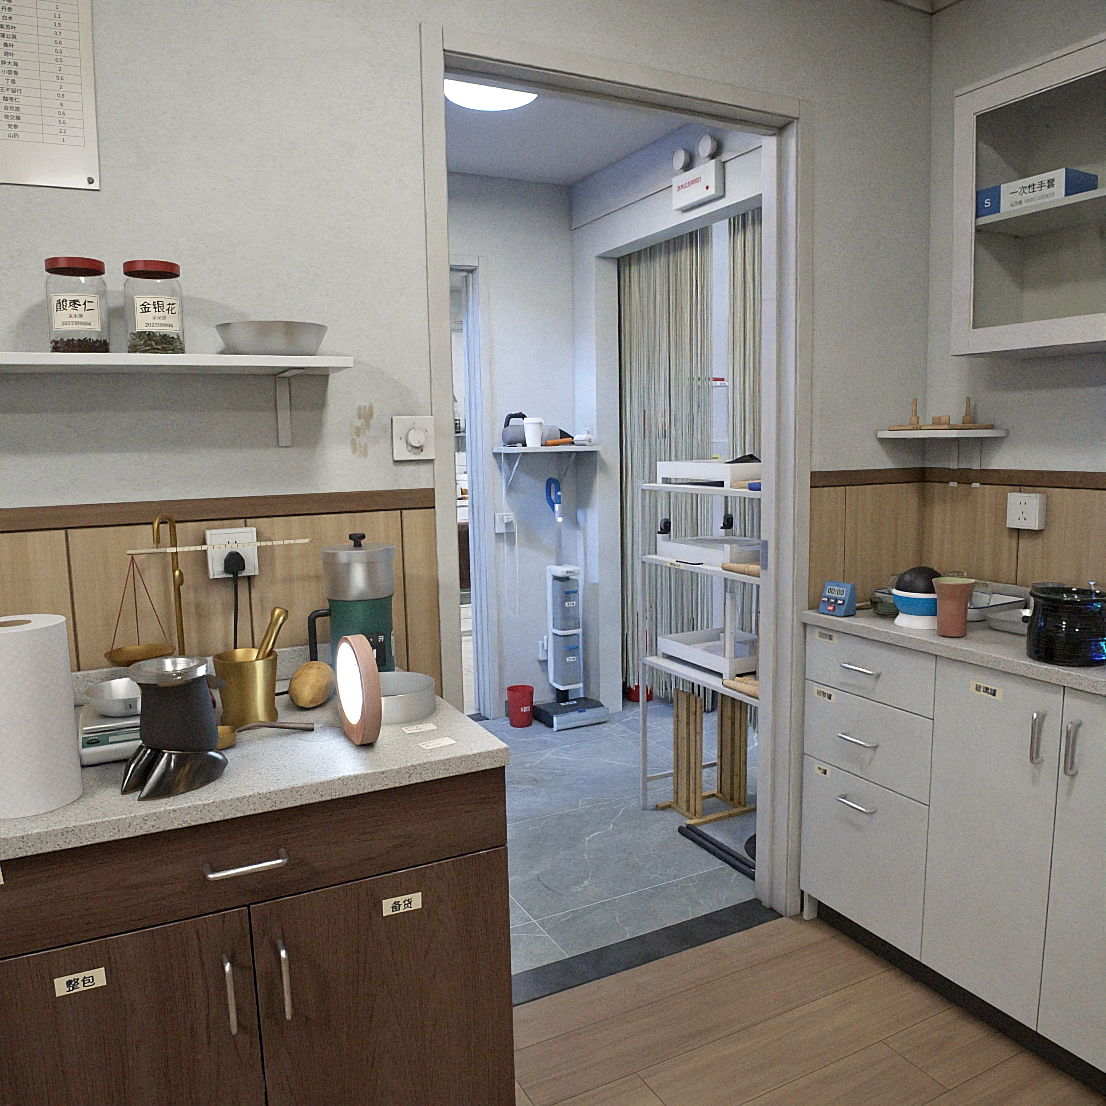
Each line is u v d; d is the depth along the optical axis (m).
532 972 2.161
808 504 2.258
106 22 1.449
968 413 2.243
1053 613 1.676
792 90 2.112
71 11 1.420
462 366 7.833
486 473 4.024
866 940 2.228
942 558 2.419
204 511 1.605
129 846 1.089
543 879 2.634
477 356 3.974
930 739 1.943
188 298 1.559
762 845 2.454
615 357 4.047
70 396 1.491
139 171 1.500
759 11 2.045
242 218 1.585
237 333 1.461
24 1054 1.055
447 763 1.260
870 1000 2.016
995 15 2.133
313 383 1.675
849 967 2.148
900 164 2.297
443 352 1.775
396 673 1.557
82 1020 1.083
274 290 1.625
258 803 1.143
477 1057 1.352
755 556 2.704
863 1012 1.973
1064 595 1.766
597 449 3.974
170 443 1.572
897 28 2.246
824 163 2.180
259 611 1.671
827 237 2.208
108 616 1.551
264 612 1.675
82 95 1.443
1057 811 1.680
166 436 1.568
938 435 2.168
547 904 2.489
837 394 2.277
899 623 2.054
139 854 1.096
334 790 1.188
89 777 1.195
